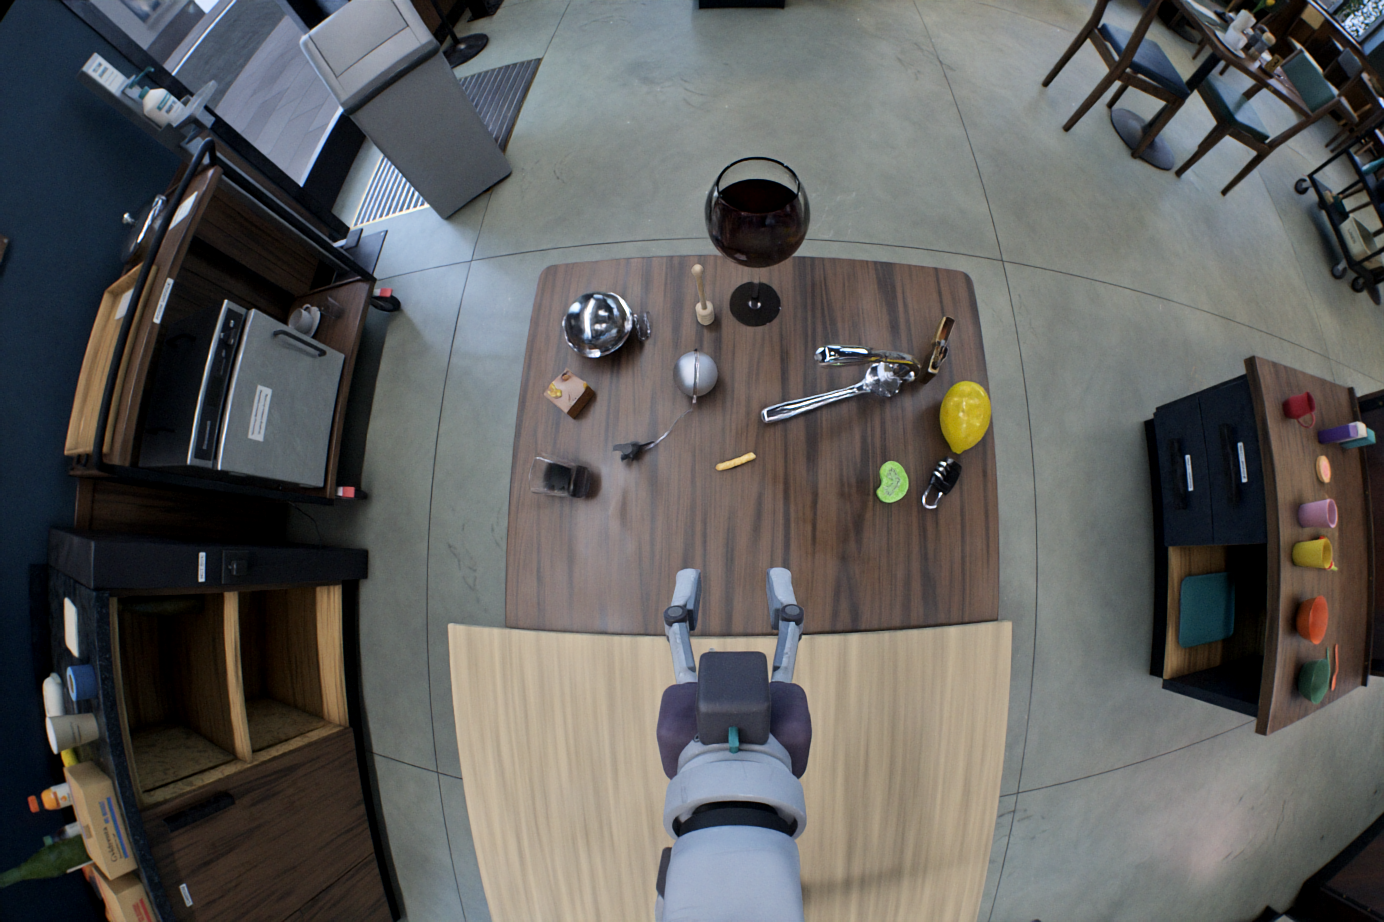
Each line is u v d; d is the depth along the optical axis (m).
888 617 0.481
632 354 0.525
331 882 0.808
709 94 1.451
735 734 0.125
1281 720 0.598
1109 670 1.156
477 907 1.103
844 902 0.428
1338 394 0.692
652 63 1.490
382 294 1.240
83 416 0.456
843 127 1.413
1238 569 1.055
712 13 1.539
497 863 0.442
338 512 1.284
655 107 1.448
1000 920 1.053
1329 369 1.255
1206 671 1.000
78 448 0.448
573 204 1.394
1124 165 1.394
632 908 0.433
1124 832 1.070
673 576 0.493
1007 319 1.302
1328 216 1.212
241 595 1.052
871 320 0.523
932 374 0.479
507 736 0.464
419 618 1.235
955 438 0.465
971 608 0.479
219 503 0.985
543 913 0.432
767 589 0.243
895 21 1.518
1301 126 0.768
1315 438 0.680
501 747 0.462
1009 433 1.257
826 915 0.426
